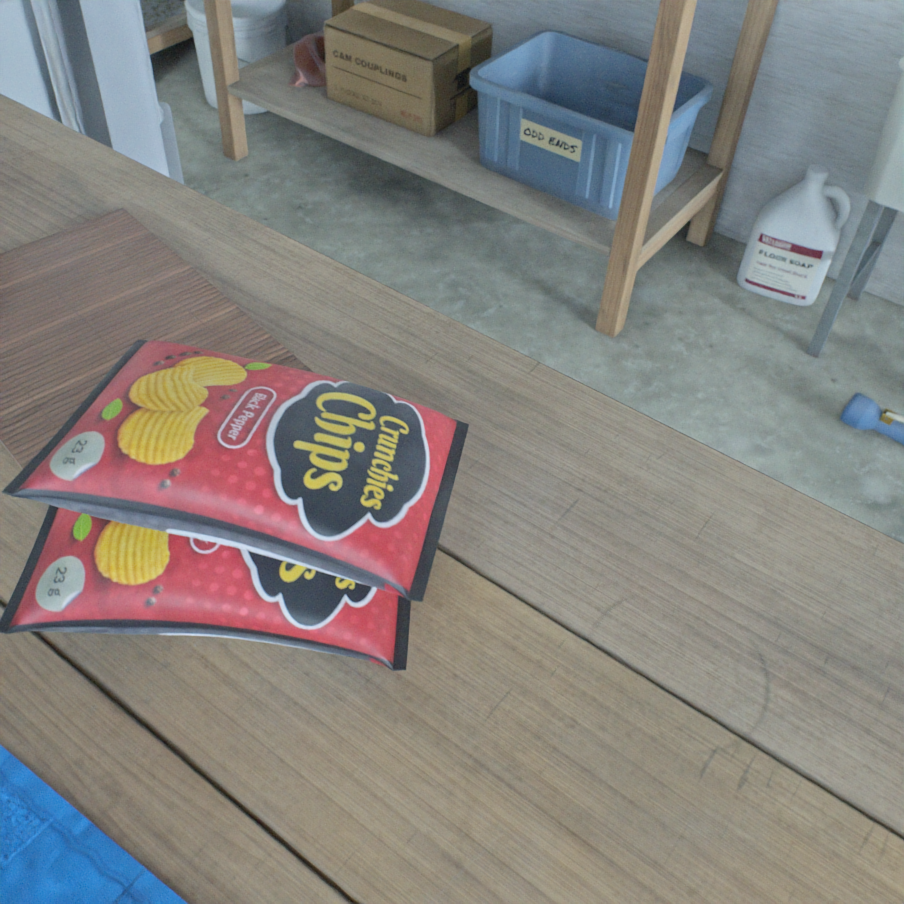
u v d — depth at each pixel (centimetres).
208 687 40.3
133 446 37.2
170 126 149.4
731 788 38.1
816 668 42.2
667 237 194.9
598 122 175.7
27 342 54.9
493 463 50.2
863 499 165.6
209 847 35.6
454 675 41.2
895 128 156.4
